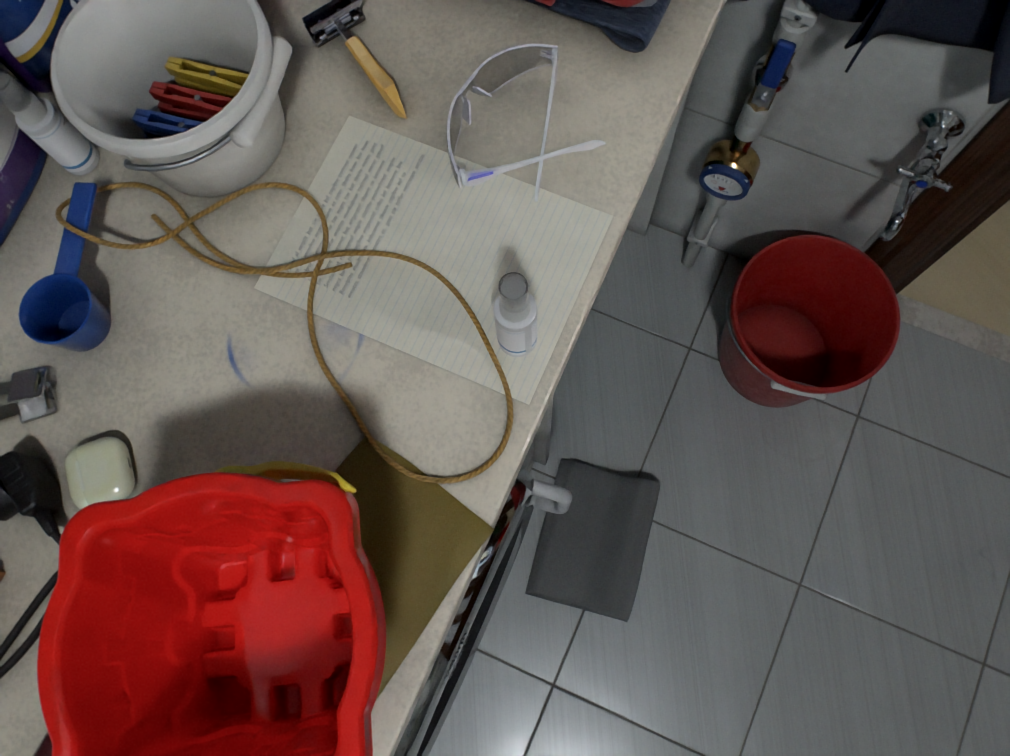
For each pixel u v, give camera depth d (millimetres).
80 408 618
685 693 1386
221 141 572
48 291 614
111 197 664
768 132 1197
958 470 1466
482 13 696
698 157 1332
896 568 1426
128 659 472
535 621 1427
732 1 994
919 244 1269
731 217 1462
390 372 616
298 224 650
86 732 415
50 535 574
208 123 551
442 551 578
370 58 668
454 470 594
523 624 1426
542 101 671
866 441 1486
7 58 640
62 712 411
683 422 1508
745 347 1279
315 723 517
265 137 626
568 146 660
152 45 641
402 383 613
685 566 1441
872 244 1345
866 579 1423
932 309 1545
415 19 697
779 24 922
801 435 1494
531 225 642
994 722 1355
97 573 442
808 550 1440
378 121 672
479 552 580
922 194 1166
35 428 615
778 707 1375
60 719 409
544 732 1378
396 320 625
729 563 1439
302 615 549
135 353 627
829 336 1507
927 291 1556
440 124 669
